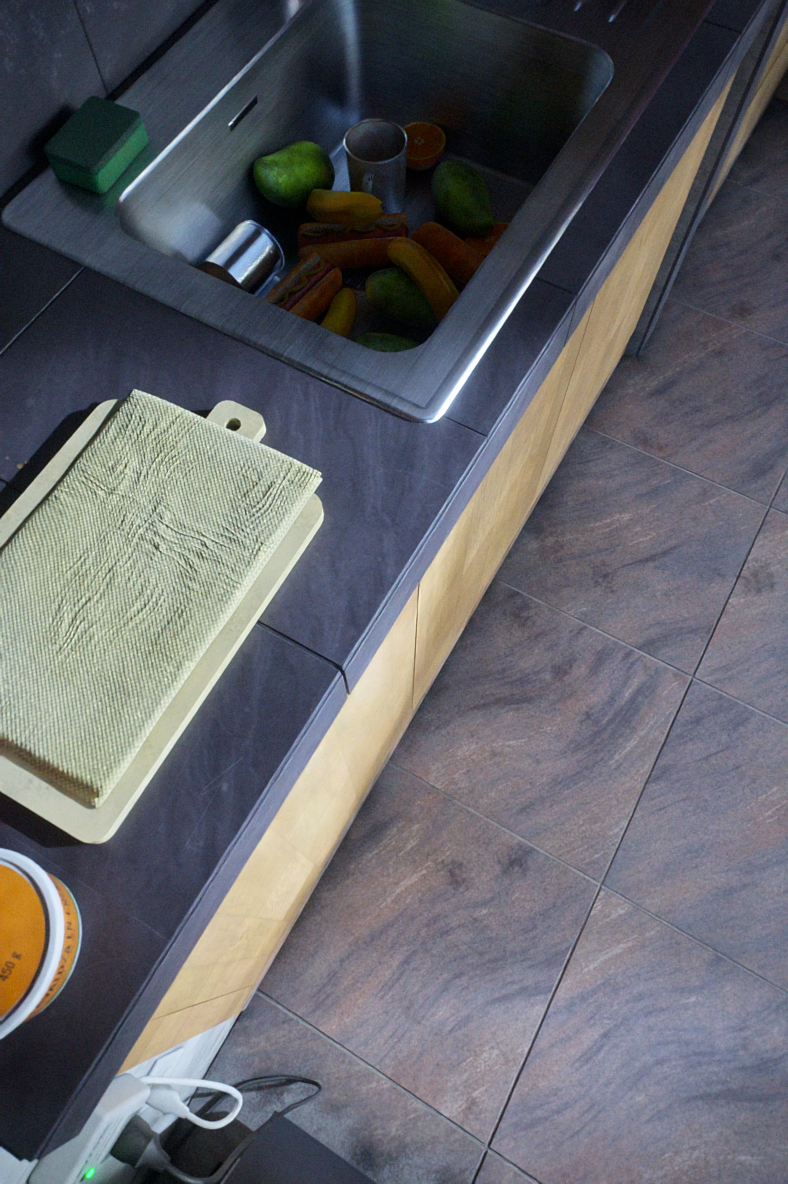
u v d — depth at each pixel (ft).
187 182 3.005
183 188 3.000
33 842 1.910
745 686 5.112
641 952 4.497
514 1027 4.352
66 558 2.153
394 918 4.572
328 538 2.234
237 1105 3.024
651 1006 4.390
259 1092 4.241
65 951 1.716
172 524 2.193
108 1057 1.796
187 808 1.939
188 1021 2.985
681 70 3.009
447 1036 4.337
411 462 2.333
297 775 2.183
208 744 2.001
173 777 1.969
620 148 2.850
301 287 3.215
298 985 4.439
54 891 1.688
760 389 6.046
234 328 2.521
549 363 2.695
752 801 4.825
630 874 4.661
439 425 2.385
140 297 2.590
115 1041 1.784
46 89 2.734
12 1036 1.750
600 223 2.708
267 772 1.972
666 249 5.256
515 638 5.253
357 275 3.446
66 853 1.899
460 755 4.944
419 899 4.612
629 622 5.293
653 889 4.628
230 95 3.010
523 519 5.245
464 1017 4.372
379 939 4.529
